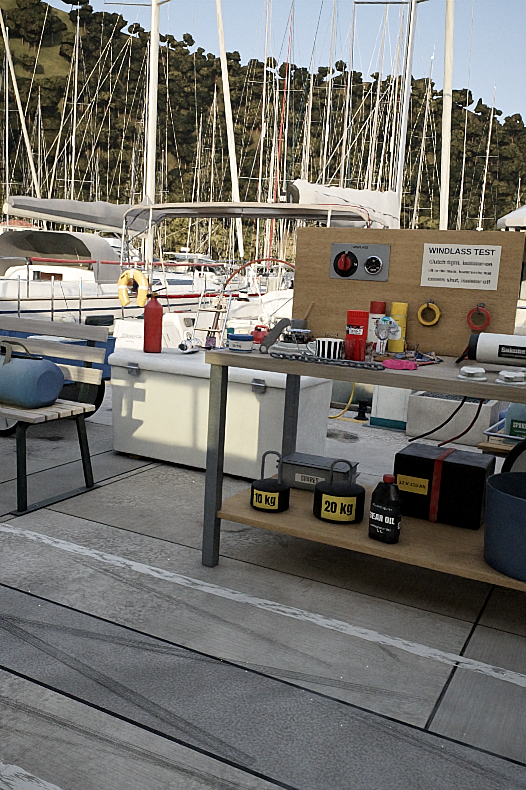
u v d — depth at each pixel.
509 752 1.709
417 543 2.440
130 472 3.855
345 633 2.237
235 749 1.662
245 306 10.990
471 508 2.595
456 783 1.591
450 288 2.829
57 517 3.111
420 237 2.860
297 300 3.146
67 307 11.143
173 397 3.916
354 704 1.866
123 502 3.358
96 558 2.696
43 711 1.763
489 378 2.242
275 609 2.371
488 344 2.353
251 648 2.115
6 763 1.573
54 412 3.131
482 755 1.691
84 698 1.824
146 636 2.149
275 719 1.783
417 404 5.109
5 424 4.439
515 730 1.795
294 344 2.701
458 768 1.641
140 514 3.208
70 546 2.796
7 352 3.201
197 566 2.680
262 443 3.695
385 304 2.890
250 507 2.716
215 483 2.621
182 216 9.628
